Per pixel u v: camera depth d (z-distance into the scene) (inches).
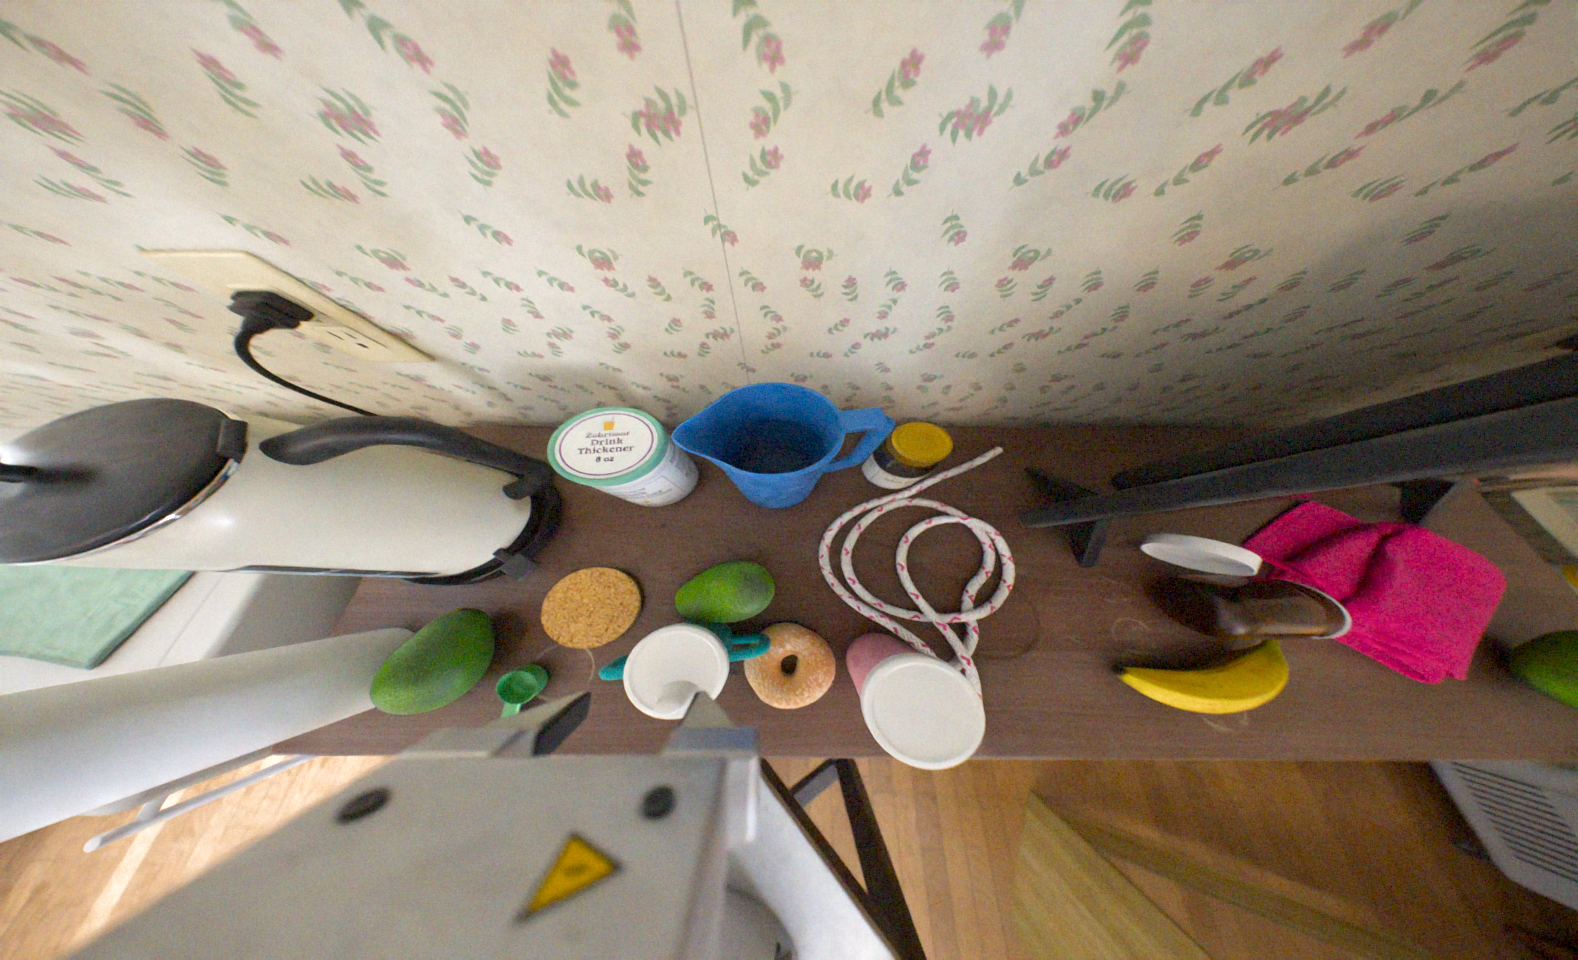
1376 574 11.96
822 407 9.62
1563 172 6.18
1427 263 8.07
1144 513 8.55
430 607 12.69
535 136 5.69
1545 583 12.99
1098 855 25.86
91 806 6.45
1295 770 33.87
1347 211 6.87
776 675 10.96
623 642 12.15
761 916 12.85
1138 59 4.80
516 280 8.63
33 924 29.41
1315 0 4.29
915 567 13.31
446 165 6.11
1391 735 10.91
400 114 5.42
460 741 3.13
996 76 4.97
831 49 4.71
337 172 6.23
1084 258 7.96
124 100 5.26
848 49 4.71
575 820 2.13
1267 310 9.59
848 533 13.93
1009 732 10.96
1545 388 5.10
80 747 6.09
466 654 10.48
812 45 4.68
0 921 29.49
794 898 13.39
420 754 2.96
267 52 4.76
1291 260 8.00
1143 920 22.14
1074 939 24.82
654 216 7.01
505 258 8.00
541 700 11.38
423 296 9.17
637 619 12.49
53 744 5.90
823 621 12.45
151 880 30.59
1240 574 11.58
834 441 9.55
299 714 8.85
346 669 9.87
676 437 8.69
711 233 7.37
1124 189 6.48
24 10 4.40
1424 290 8.87
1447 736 10.89
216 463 6.25
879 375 13.02
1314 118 5.43
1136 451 15.64
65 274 8.49
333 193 6.59
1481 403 5.57
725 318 9.97
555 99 5.23
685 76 4.98
